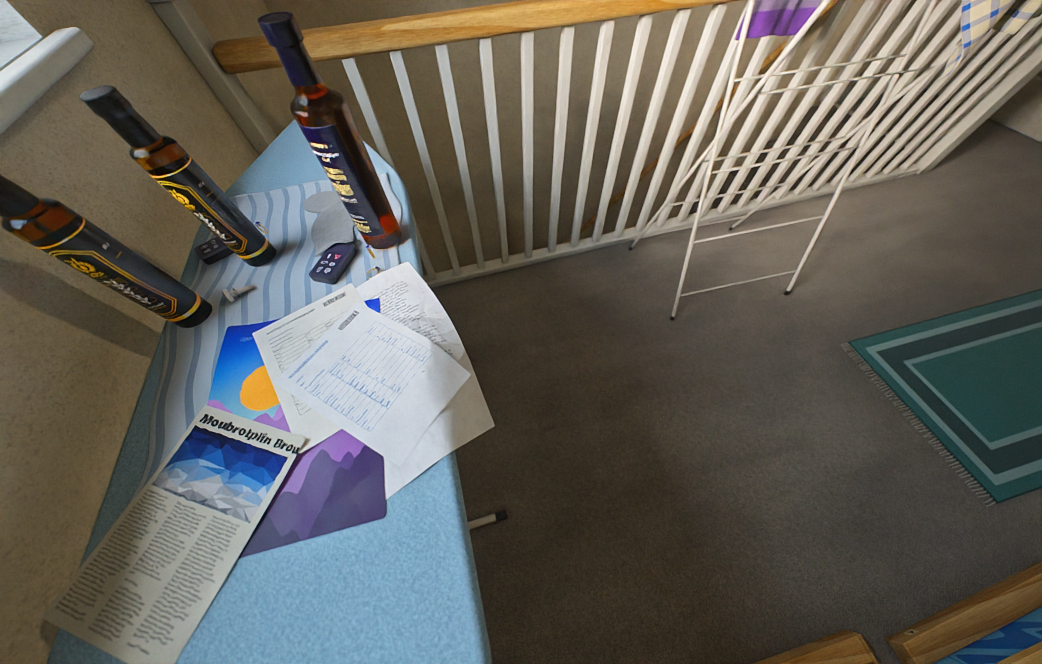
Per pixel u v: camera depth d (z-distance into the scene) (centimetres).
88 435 39.5
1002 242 168.1
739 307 151.7
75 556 35.6
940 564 99.5
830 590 97.1
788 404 127.0
